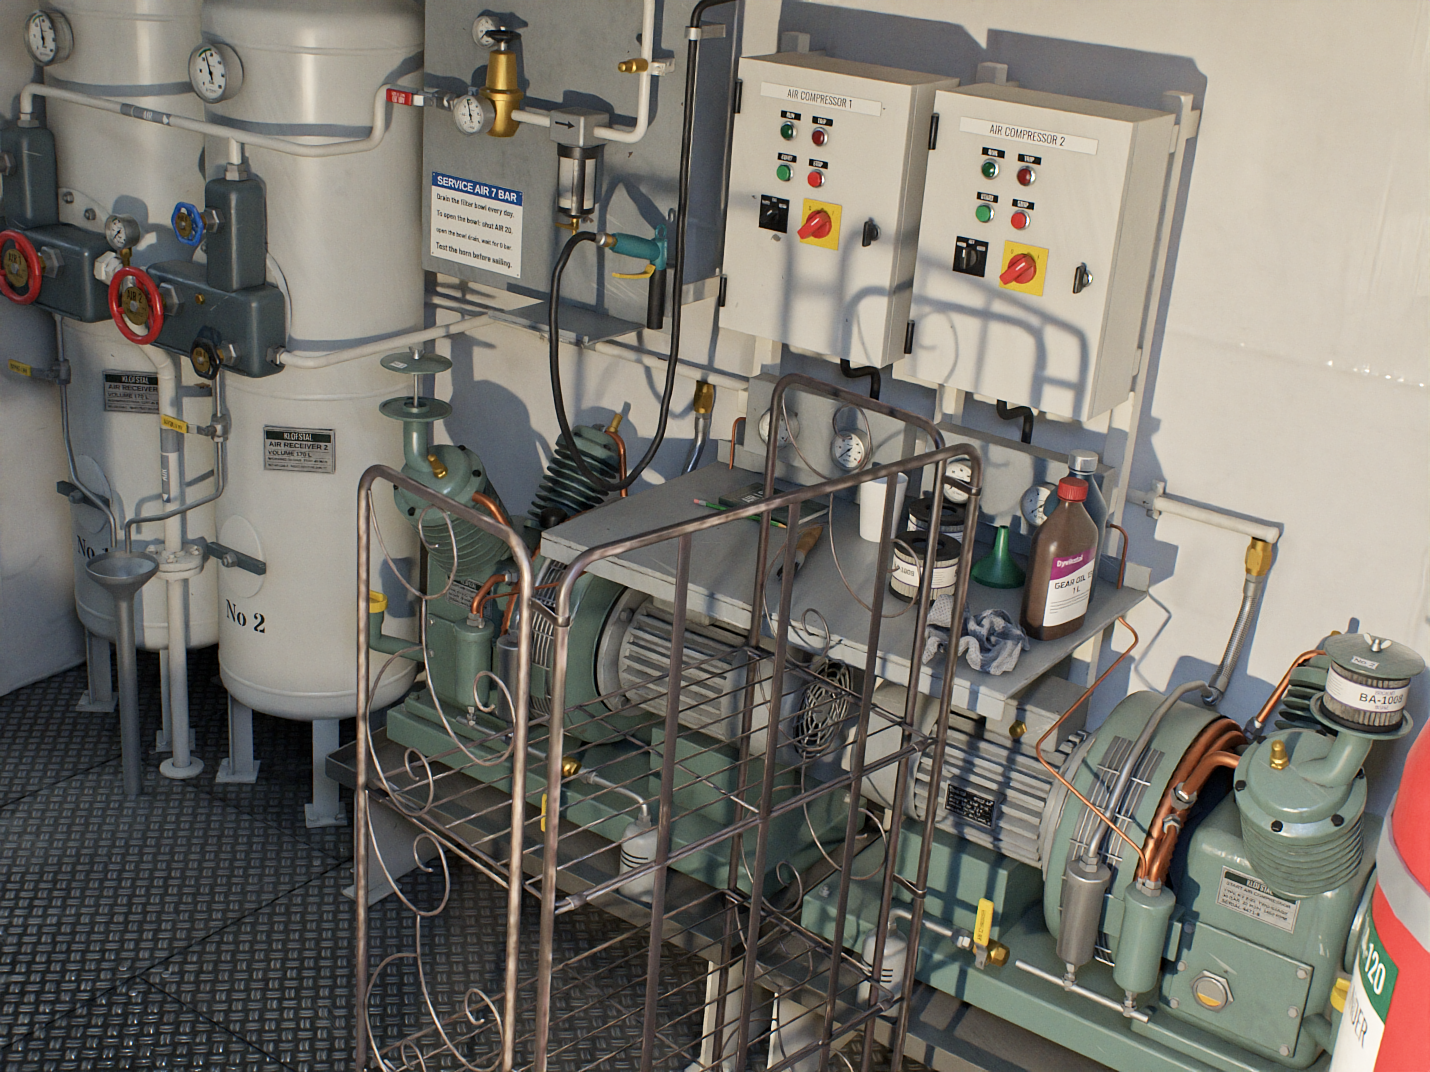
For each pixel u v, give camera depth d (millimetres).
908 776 2800
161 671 3869
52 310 3491
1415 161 2531
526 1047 3083
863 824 3229
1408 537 2674
